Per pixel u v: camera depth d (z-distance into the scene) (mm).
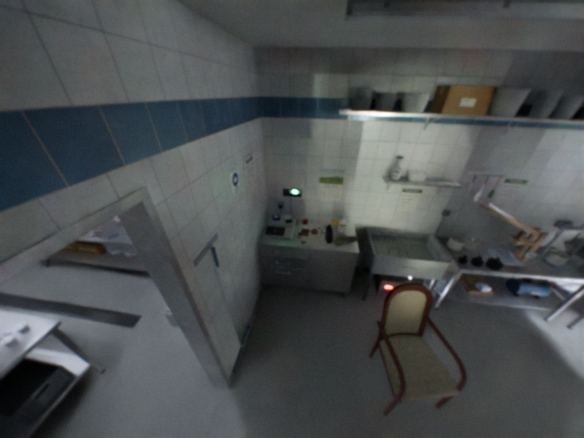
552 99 1659
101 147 654
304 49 1872
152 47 808
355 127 2173
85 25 577
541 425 1732
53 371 1803
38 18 480
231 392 1925
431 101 1959
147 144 828
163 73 876
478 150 2134
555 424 1736
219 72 1322
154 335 2364
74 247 3132
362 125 2154
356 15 850
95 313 2579
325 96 2055
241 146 1782
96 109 629
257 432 1695
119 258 3087
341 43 1683
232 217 1721
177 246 1065
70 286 2926
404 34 1383
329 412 1813
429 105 1978
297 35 1473
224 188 1534
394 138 2181
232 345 1956
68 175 573
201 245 1289
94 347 2233
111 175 696
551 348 2285
